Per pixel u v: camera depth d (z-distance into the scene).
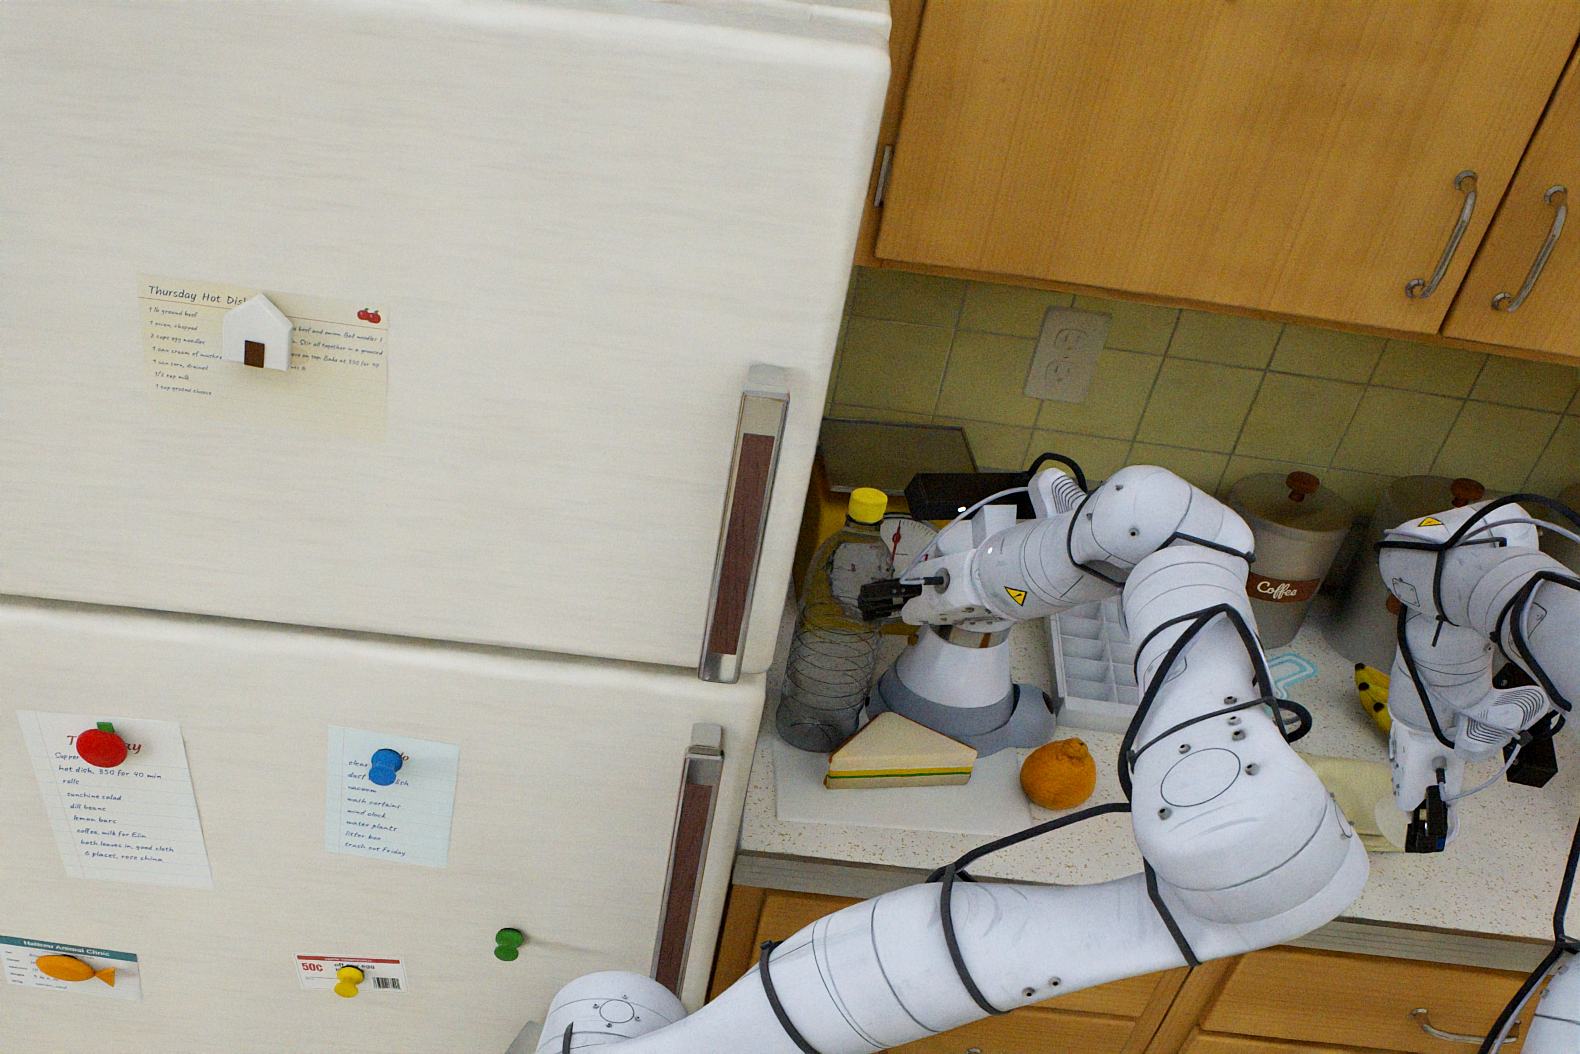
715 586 1.069
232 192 0.925
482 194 0.919
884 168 1.254
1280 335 1.668
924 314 1.677
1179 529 0.990
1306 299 1.306
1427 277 1.283
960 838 1.503
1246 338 1.673
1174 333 1.674
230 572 1.140
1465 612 1.100
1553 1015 0.921
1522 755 1.277
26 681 1.231
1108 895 0.875
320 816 1.328
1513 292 1.287
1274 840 0.761
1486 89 1.166
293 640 1.194
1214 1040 1.645
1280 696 1.638
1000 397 1.746
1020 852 1.498
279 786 1.304
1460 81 1.163
